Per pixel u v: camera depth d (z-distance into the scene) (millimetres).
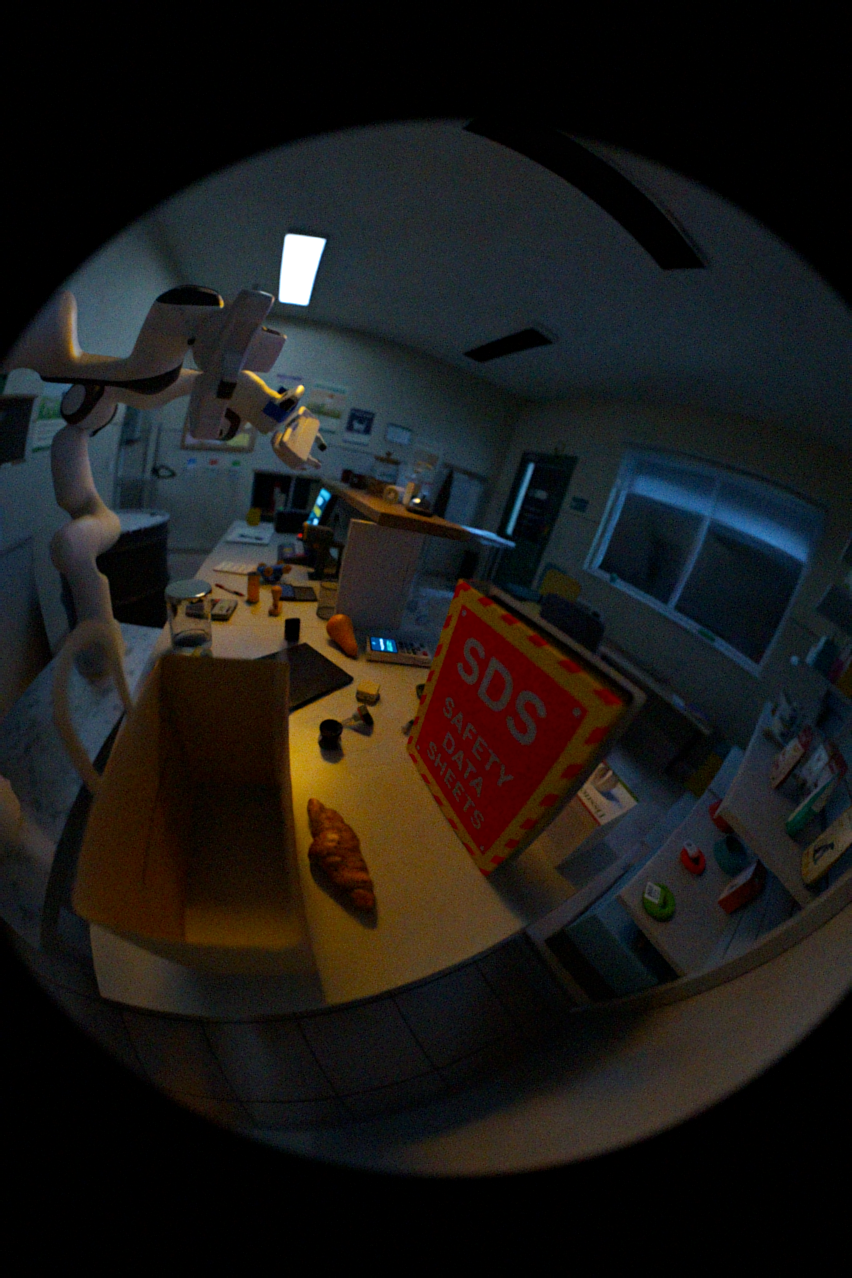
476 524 4458
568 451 3113
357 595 823
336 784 431
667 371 1519
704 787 1648
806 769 545
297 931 232
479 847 370
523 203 405
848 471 717
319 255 914
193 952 91
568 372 2339
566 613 1871
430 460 3648
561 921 802
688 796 1535
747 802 399
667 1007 278
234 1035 262
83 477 319
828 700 851
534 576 3678
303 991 172
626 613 2666
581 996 537
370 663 743
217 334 197
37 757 239
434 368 2955
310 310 1832
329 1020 433
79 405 197
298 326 2034
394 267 1173
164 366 206
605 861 413
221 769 345
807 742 394
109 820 116
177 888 192
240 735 331
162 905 148
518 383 3075
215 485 2647
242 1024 310
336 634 744
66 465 261
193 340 186
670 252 366
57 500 283
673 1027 191
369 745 521
